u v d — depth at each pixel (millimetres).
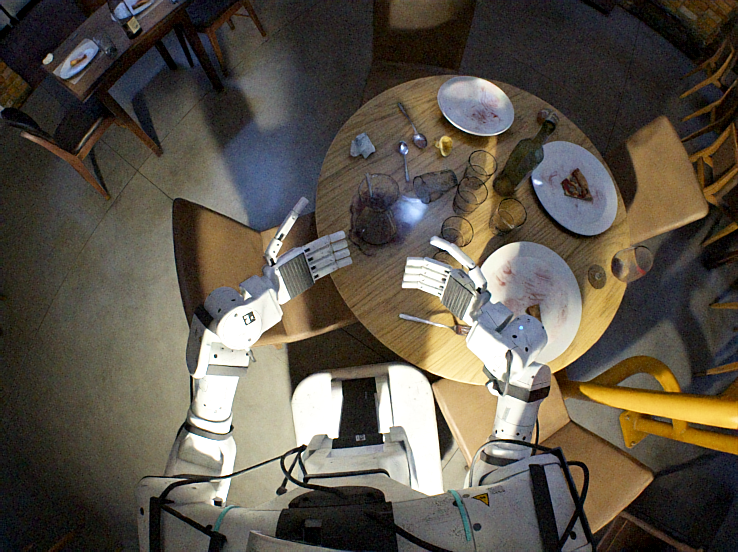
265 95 1858
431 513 257
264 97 1854
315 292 1125
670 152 895
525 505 267
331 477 407
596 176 897
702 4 1656
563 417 1020
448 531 237
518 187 819
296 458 515
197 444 518
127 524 1267
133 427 1409
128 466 1355
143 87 1926
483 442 1006
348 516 260
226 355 516
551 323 795
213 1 1520
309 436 1082
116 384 1459
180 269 745
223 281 878
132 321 1540
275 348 1520
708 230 1679
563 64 1970
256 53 1959
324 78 1884
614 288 823
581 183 873
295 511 272
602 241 855
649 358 1115
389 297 818
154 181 1729
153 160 1765
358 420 816
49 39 2266
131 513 1287
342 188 884
